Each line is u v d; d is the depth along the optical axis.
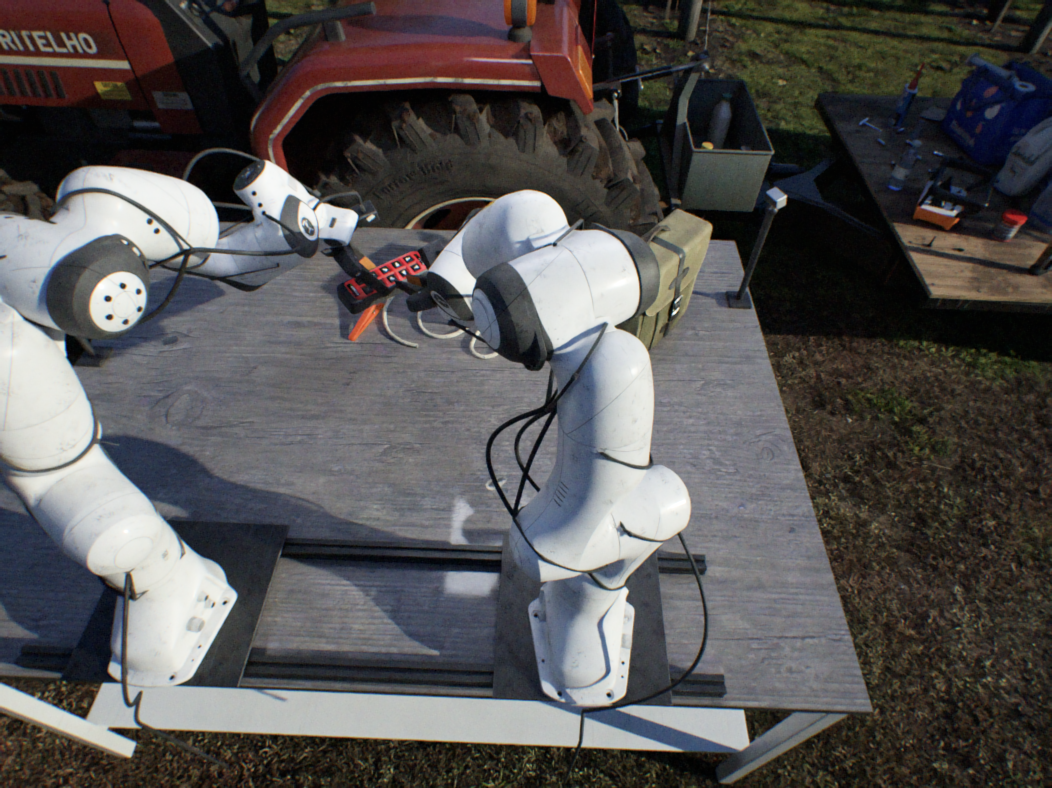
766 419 1.430
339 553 1.166
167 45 2.093
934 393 2.623
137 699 0.943
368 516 1.250
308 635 1.097
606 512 0.738
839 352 2.774
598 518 0.742
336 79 1.639
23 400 0.667
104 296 0.650
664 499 0.810
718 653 1.091
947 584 2.087
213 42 2.114
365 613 1.124
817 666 1.080
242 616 1.081
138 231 0.726
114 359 1.511
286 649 1.081
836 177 3.038
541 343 0.634
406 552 1.169
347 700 1.610
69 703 1.799
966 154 2.776
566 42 1.615
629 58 2.798
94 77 2.180
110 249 0.665
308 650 1.081
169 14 2.026
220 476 1.304
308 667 1.039
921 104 3.089
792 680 1.064
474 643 1.094
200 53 2.116
